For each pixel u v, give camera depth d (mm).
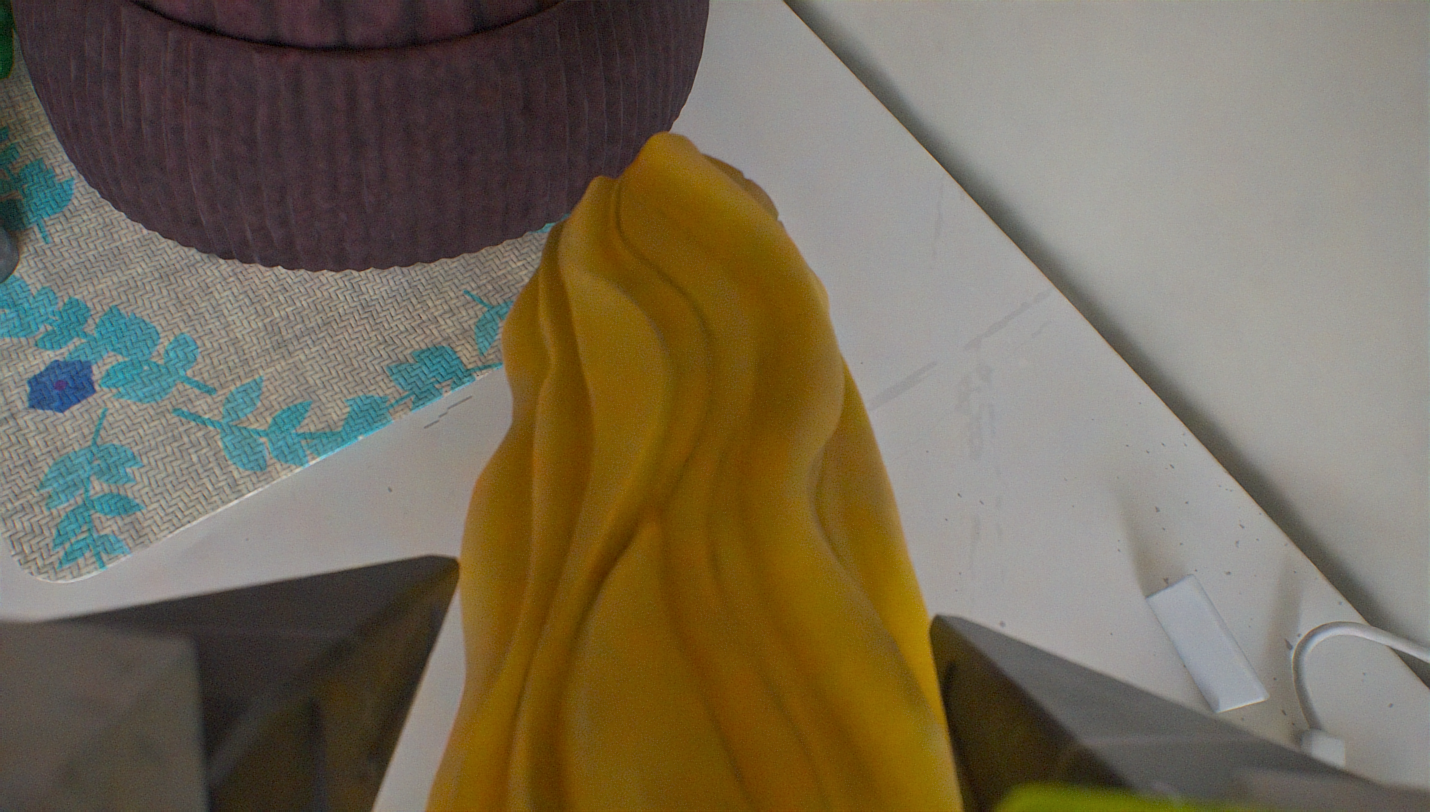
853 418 145
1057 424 284
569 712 100
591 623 104
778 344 138
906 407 281
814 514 122
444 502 253
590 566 110
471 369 269
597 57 245
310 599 87
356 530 247
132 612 76
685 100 314
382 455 257
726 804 92
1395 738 253
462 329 274
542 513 118
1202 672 249
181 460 248
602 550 111
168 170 244
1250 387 284
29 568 232
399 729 94
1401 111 210
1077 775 72
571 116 256
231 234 259
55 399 252
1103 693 89
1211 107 249
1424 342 232
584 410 129
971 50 310
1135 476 279
